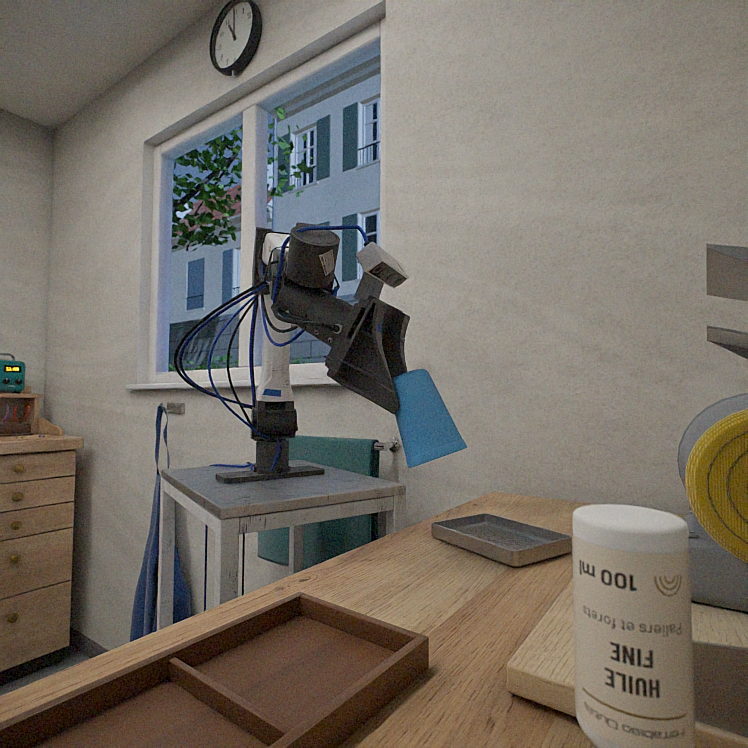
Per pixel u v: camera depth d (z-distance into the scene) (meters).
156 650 0.350
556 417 0.948
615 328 0.893
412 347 1.149
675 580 0.173
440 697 0.296
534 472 0.968
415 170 1.166
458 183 1.096
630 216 0.887
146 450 1.816
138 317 1.892
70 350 2.235
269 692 0.290
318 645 0.346
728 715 0.234
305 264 0.532
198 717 0.267
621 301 0.889
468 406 1.058
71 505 1.958
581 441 0.919
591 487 0.905
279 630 0.368
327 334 0.552
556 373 0.952
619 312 0.890
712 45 0.824
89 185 2.194
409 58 1.190
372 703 0.277
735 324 0.789
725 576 0.369
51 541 1.895
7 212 2.286
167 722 0.263
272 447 0.883
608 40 0.922
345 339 0.513
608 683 0.177
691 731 0.174
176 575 1.565
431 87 1.150
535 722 0.273
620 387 0.884
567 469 0.932
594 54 0.936
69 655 2.005
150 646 0.356
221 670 0.313
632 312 0.878
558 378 0.949
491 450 1.023
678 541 0.175
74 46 1.876
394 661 0.297
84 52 1.909
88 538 2.054
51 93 2.164
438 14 1.147
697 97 0.833
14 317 2.298
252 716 0.253
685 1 0.850
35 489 1.855
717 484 0.289
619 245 0.895
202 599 1.579
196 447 1.634
